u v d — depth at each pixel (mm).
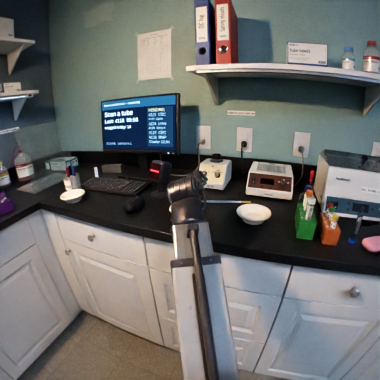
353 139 874
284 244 572
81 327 1209
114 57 1147
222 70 757
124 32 1061
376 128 808
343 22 681
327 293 557
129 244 772
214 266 395
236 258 625
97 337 1153
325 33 736
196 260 371
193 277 379
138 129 1085
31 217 891
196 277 357
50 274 1011
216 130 1120
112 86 1230
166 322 903
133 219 730
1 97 881
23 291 829
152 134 1065
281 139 1015
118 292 946
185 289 369
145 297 876
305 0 702
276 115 980
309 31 760
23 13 990
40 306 920
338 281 529
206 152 1188
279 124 991
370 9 604
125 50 1106
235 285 668
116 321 1102
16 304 788
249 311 696
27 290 851
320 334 626
